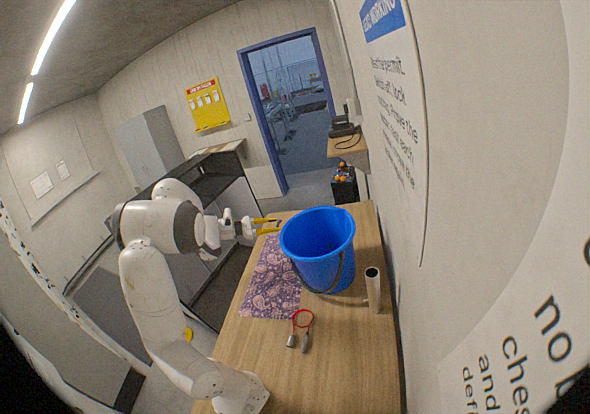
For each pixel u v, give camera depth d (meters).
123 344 0.952
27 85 0.719
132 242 0.287
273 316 0.666
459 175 0.145
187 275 1.585
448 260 0.173
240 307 0.720
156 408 0.427
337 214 0.814
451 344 0.131
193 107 2.741
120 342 0.961
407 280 0.407
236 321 0.655
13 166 0.961
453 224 0.162
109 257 2.292
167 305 0.257
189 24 2.290
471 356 0.081
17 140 1.076
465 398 0.056
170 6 1.555
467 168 0.130
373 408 0.270
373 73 0.446
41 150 1.603
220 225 0.784
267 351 0.524
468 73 0.105
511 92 0.070
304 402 0.328
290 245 0.778
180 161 2.991
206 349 1.113
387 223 0.742
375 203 1.303
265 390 0.370
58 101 1.835
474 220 0.123
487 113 0.095
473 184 0.123
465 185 0.136
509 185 0.081
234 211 2.066
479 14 0.074
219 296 1.663
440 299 0.188
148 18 1.551
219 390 0.210
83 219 2.276
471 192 0.127
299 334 0.579
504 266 0.079
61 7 0.472
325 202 2.777
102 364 0.434
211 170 1.949
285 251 0.658
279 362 0.479
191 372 0.212
